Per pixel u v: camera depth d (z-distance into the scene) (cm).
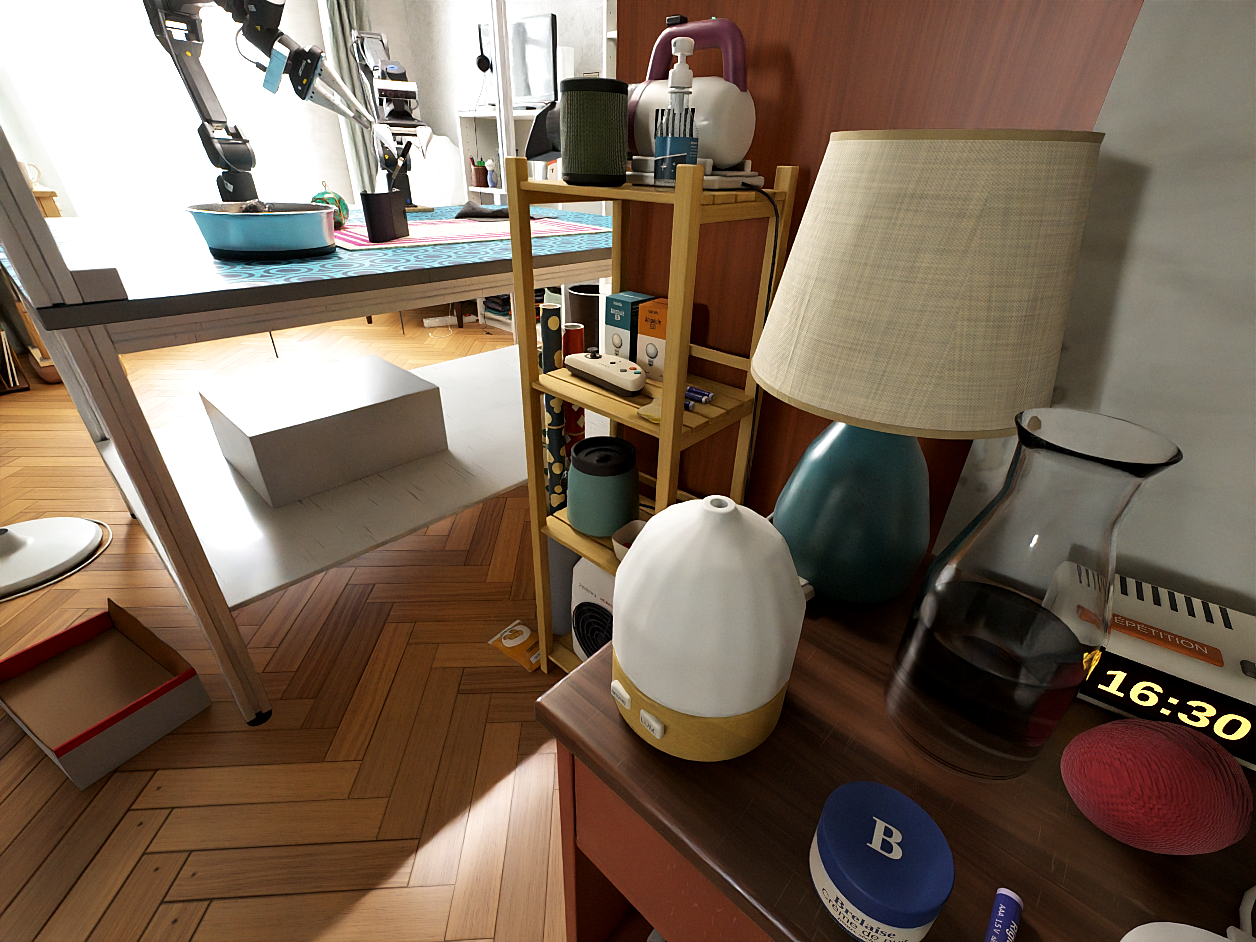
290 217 89.9
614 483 86.7
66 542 138.2
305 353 276.5
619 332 84.4
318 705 103.5
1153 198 36.6
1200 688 33.3
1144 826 27.5
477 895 78.0
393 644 116.5
